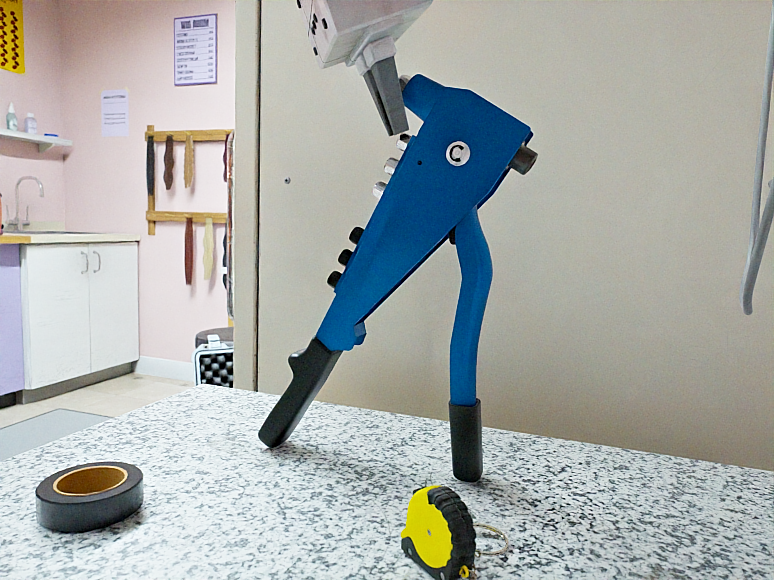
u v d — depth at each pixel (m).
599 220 0.574
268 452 0.455
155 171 3.494
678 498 0.400
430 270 0.640
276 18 0.678
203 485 0.396
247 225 0.720
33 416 2.832
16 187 3.363
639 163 0.557
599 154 0.569
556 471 0.438
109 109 3.570
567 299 0.592
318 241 0.685
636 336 0.572
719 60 0.526
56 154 3.694
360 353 0.680
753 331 0.537
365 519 0.358
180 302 3.519
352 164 0.661
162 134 3.406
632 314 0.572
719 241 0.540
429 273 0.641
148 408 0.549
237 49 0.702
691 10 0.530
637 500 0.395
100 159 3.634
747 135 0.524
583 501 0.391
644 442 0.579
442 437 0.500
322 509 0.368
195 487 0.393
